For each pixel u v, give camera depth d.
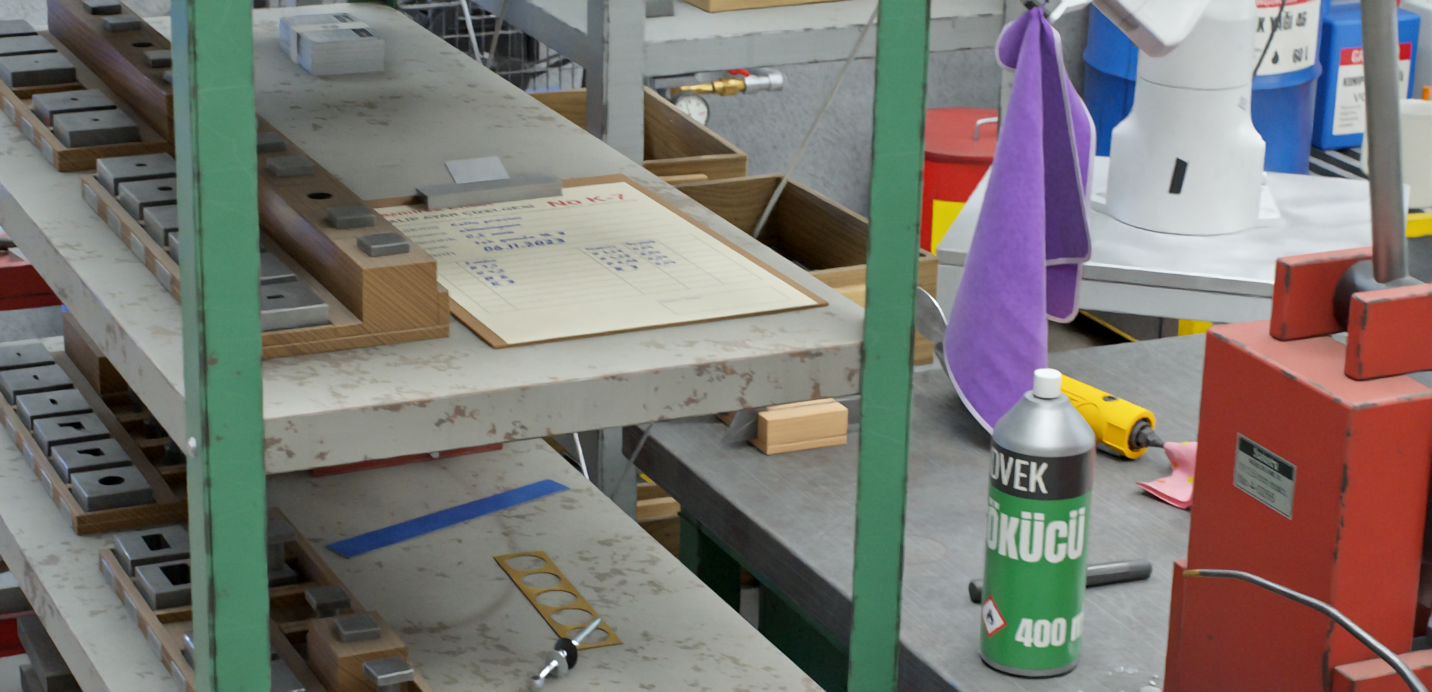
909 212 1.835
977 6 2.563
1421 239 5.699
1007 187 2.343
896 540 1.908
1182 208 2.925
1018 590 1.972
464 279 1.940
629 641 2.105
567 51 2.475
